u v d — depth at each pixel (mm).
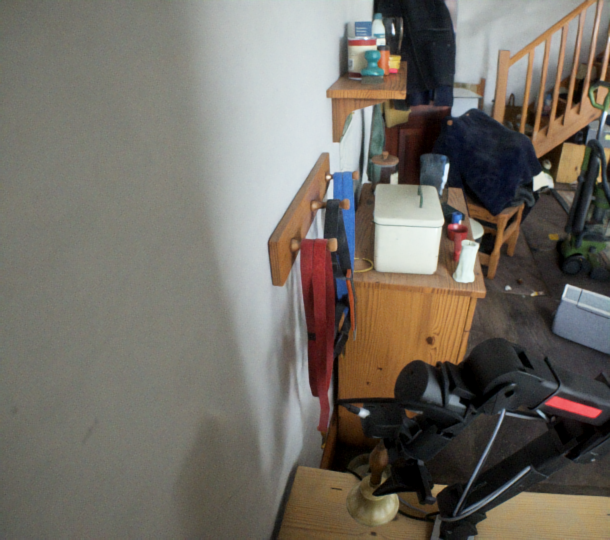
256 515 671
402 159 2792
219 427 490
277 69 592
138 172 299
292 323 817
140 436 324
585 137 3573
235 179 482
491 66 4133
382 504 584
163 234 342
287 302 766
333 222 776
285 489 880
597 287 2401
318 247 657
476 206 2401
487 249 2676
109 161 265
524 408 1716
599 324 1880
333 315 782
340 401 496
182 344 389
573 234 2485
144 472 331
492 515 771
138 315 315
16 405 201
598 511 739
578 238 2408
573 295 2047
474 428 1664
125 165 282
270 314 666
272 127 596
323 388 801
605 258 2652
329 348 835
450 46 1952
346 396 1480
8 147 185
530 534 725
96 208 258
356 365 1385
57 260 228
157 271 337
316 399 1181
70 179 232
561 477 1417
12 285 197
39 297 216
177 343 379
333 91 951
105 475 279
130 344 307
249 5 463
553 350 1992
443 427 503
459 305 1167
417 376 492
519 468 611
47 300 222
